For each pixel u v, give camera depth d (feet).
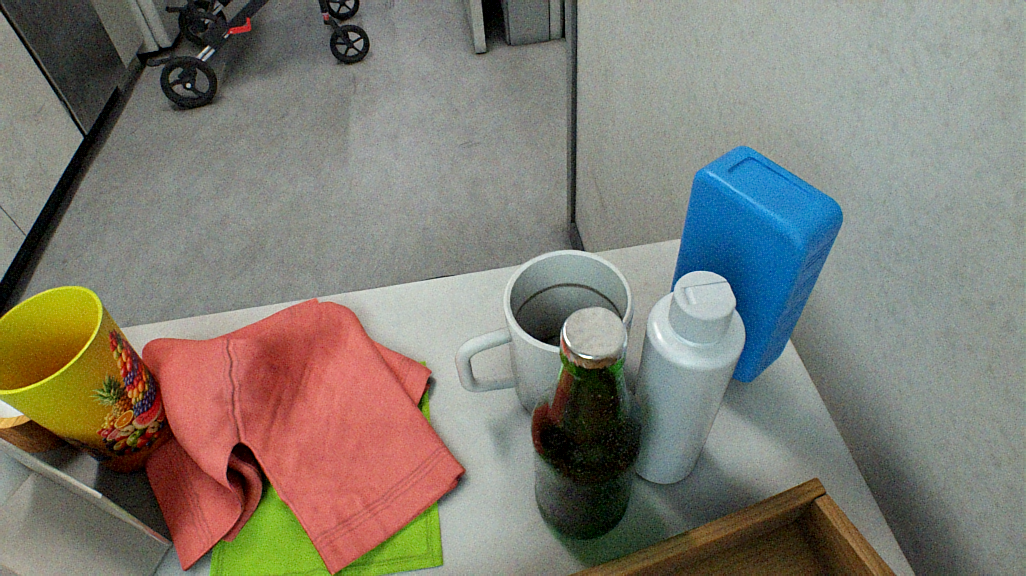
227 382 1.282
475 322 1.606
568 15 3.779
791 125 1.520
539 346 1.167
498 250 5.136
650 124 2.675
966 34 0.921
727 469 1.280
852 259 1.344
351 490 1.274
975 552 1.057
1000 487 0.982
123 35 7.335
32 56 5.563
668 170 2.539
